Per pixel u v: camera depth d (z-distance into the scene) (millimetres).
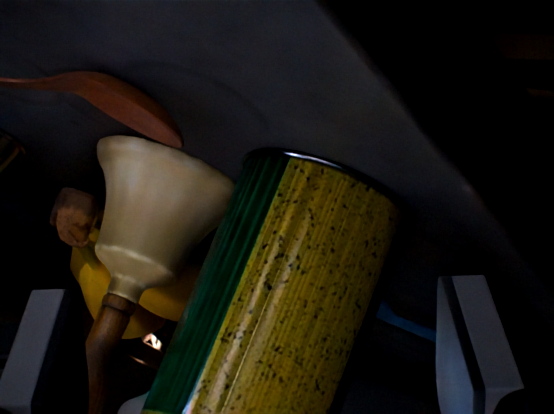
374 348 868
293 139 579
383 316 752
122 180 659
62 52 584
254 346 558
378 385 857
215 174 651
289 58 503
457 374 187
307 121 554
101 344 650
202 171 648
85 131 673
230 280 574
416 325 749
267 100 549
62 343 189
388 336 827
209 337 565
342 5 464
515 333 194
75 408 199
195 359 564
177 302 742
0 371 189
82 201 735
